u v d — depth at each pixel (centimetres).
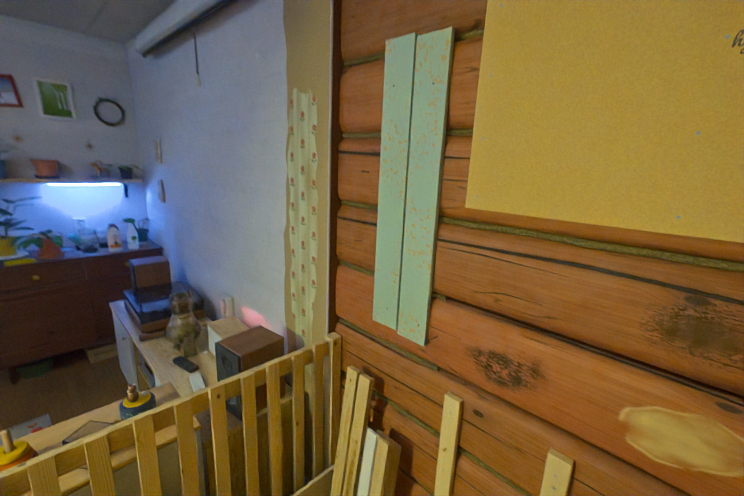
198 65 182.0
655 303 65.3
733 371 59.6
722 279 59.3
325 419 142.4
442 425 102.9
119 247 258.6
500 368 89.5
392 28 97.9
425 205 96.6
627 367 71.4
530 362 83.7
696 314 61.7
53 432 103.9
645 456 70.2
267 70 137.6
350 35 109.4
